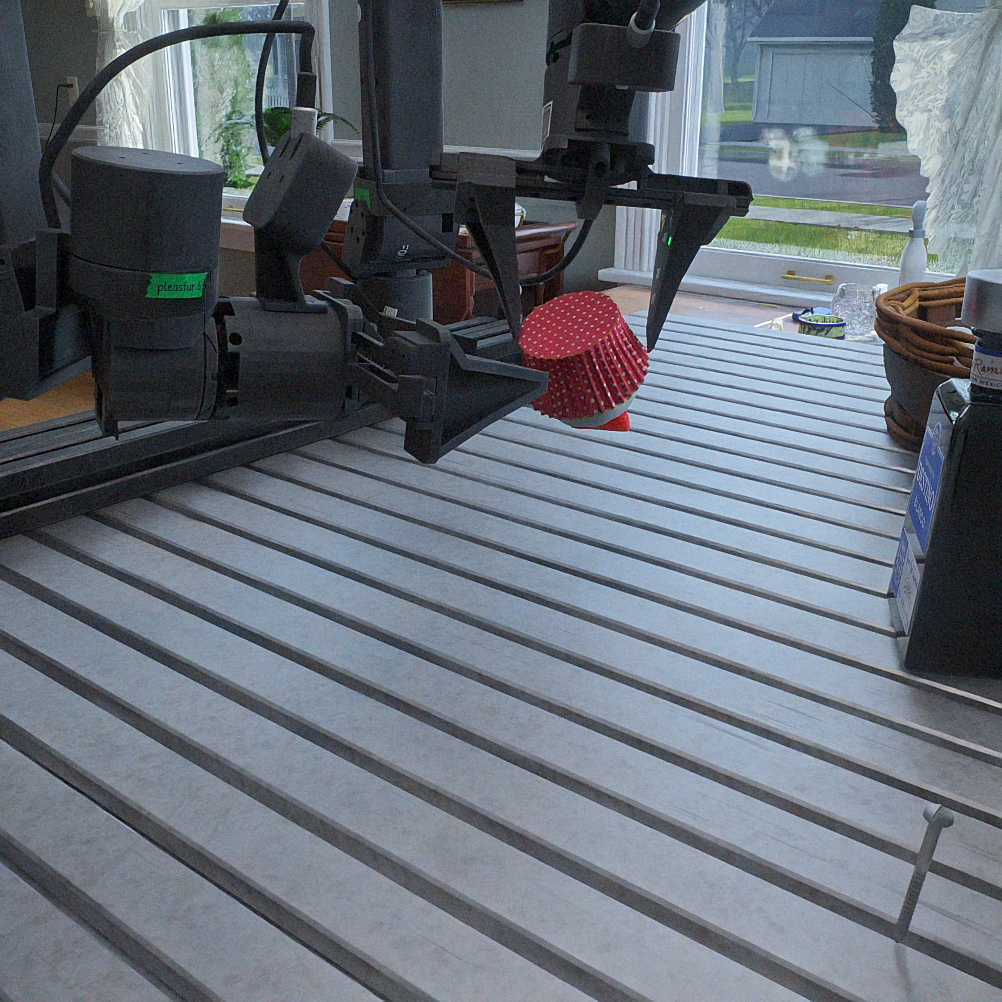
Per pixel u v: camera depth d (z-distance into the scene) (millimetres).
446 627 576
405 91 846
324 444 853
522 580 629
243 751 470
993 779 454
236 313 511
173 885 393
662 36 518
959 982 352
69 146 4646
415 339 497
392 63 835
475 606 599
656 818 434
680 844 416
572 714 505
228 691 525
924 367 810
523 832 423
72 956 361
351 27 3523
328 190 504
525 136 3226
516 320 596
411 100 850
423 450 513
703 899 388
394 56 834
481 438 869
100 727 487
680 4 559
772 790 448
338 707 503
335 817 429
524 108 3203
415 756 468
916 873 355
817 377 1053
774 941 369
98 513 723
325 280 3143
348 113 3628
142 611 591
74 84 4501
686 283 2957
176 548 675
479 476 790
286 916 386
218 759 467
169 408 505
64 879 396
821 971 357
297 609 594
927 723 493
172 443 756
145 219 464
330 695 513
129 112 4111
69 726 487
